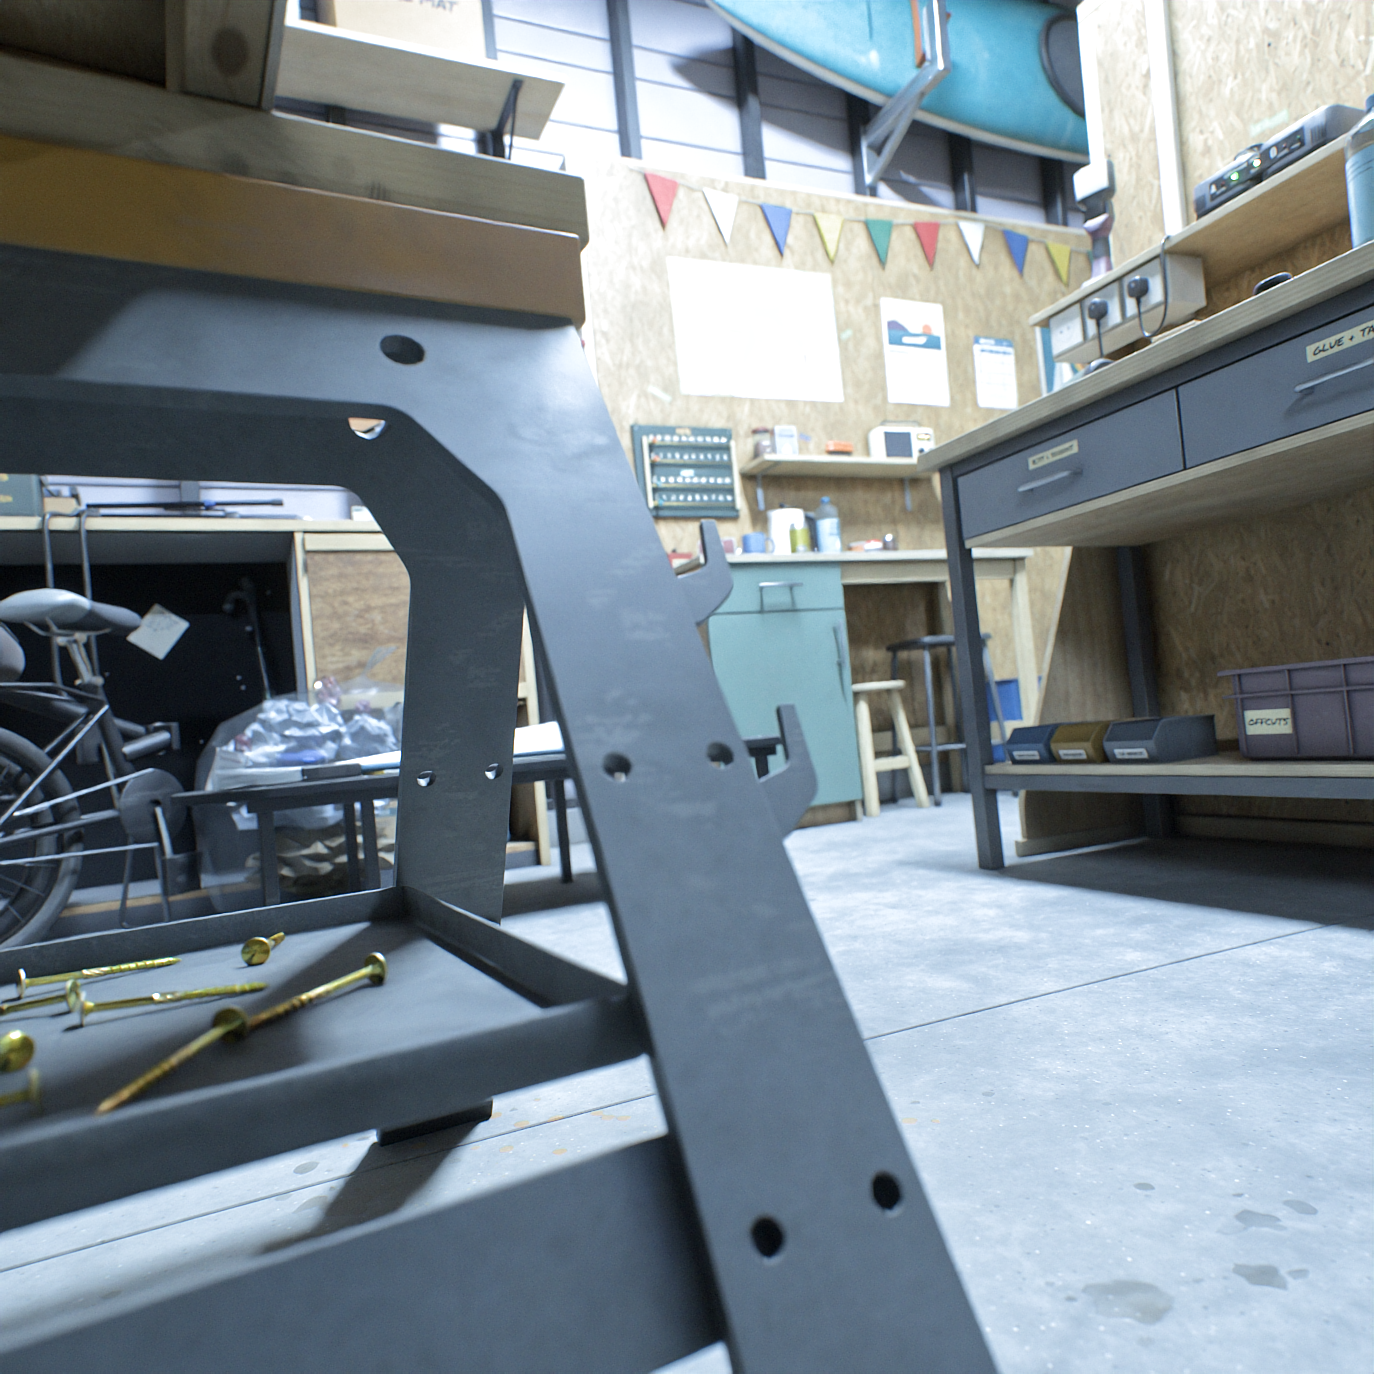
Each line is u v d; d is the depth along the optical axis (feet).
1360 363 4.344
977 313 13.834
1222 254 6.539
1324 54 6.338
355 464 2.126
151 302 1.647
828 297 12.828
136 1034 1.682
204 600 9.570
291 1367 0.985
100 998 1.992
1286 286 4.620
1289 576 6.727
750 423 12.239
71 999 1.888
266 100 1.814
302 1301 1.016
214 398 1.601
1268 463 5.058
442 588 2.335
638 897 1.357
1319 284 4.488
